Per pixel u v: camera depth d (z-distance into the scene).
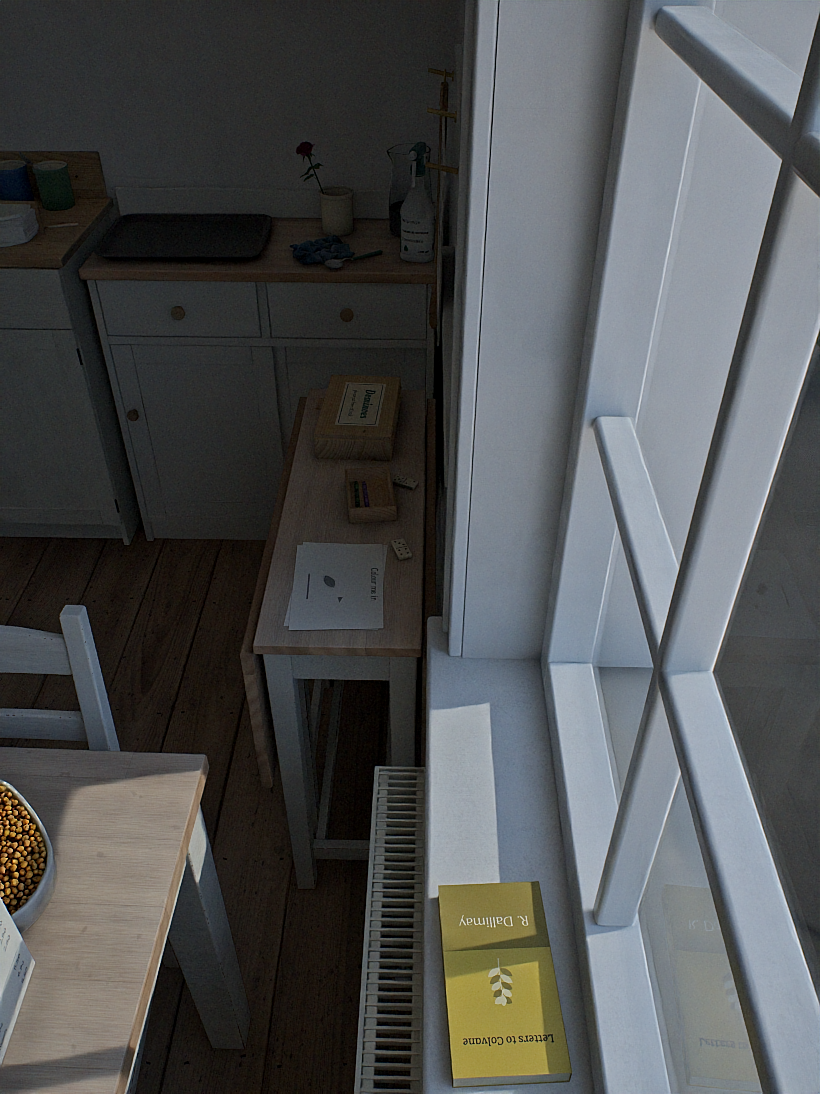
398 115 2.363
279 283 2.230
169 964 1.729
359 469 1.698
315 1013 1.676
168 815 1.136
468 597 1.207
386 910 1.093
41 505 2.644
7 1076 0.901
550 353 0.979
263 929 1.802
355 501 1.653
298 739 1.559
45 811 1.140
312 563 1.531
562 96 0.818
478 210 0.884
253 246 2.315
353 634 1.401
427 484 1.751
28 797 1.156
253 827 1.983
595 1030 0.842
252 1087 1.579
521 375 0.996
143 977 0.978
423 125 2.377
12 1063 0.910
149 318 2.297
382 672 1.461
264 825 1.987
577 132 0.837
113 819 1.131
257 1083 1.584
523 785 1.112
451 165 2.358
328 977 1.728
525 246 0.905
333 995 1.702
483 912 0.960
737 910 0.527
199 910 1.298
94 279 2.223
